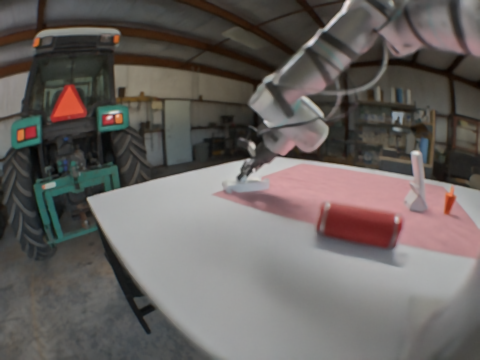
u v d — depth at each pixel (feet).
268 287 0.904
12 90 6.275
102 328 2.651
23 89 7.270
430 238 1.071
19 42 3.738
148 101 17.999
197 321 0.686
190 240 1.344
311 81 1.301
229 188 2.319
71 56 3.777
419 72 14.888
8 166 2.606
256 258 1.151
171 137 20.352
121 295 3.797
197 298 0.823
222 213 1.800
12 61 4.688
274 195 2.250
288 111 1.492
